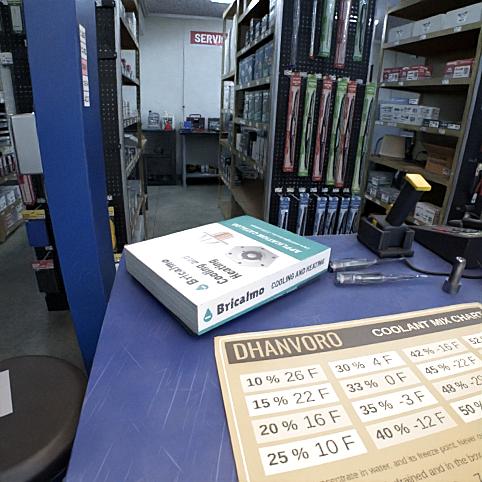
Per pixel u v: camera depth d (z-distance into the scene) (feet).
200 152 18.553
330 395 1.069
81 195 2.012
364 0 5.000
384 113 9.861
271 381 1.126
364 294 1.723
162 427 0.929
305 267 1.688
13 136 1.801
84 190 2.004
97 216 2.213
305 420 0.972
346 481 0.784
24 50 4.651
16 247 9.393
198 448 0.872
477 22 6.150
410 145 10.805
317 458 0.848
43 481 1.536
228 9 10.065
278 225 6.547
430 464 0.820
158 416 0.965
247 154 8.586
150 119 16.739
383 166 11.313
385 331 1.411
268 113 6.584
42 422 1.738
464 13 6.472
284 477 0.794
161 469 0.803
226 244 1.787
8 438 1.610
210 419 0.970
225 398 1.045
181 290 1.328
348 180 6.963
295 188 6.742
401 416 0.981
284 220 6.403
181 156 18.394
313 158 6.583
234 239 1.858
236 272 1.497
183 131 15.821
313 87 5.524
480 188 7.545
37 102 1.733
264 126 6.710
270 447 0.879
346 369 1.189
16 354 5.294
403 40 8.512
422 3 8.054
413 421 0.961
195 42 16.072
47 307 6.525
